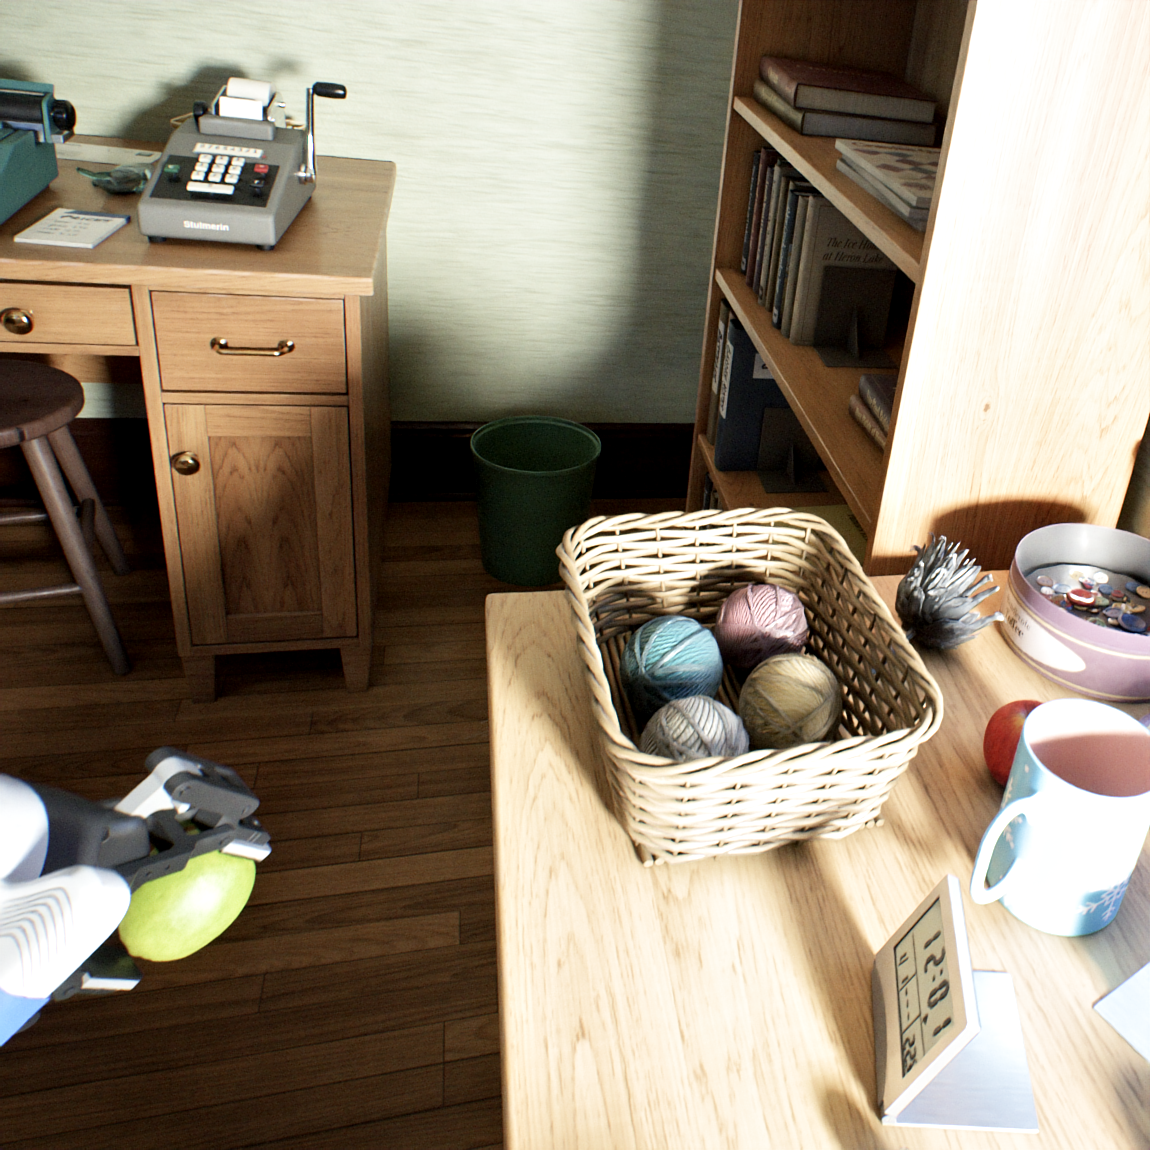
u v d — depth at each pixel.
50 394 1.719
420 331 2.301
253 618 1.746
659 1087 0.585
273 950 1.419
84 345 1.491
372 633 1.832
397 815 1.650
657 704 0.804
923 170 1.297
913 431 1.107
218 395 1.576
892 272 1.607
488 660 0.879
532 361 2.408
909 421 1.100
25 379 1.750
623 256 2.368
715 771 0.658
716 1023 0.624
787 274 1.629
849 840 0.766
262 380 1.586
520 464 2.322
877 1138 0.580
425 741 1.796
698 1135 0.566
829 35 1.774
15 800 0.436
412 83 2.087
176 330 1.519
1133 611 1.042
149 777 0.501
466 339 2.339
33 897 0.411
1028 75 0.976
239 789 0.543
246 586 1.726
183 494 1.623
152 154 1.894
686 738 0.726
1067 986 0.686
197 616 1.714
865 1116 0.590
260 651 1.775
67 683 1.777
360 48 2.033
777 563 0.958
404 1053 1.327
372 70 2.056
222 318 1.532
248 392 1.594
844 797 0.731
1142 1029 0.666
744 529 0.944
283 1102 1.253
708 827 0.699
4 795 0.432
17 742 1.652
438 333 2.315
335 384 1.622
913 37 1.810
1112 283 1.104
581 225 2.309
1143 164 1.054
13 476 2.155
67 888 0.411
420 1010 1.380
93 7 1.878
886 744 0.709
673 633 0.816
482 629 2.079
